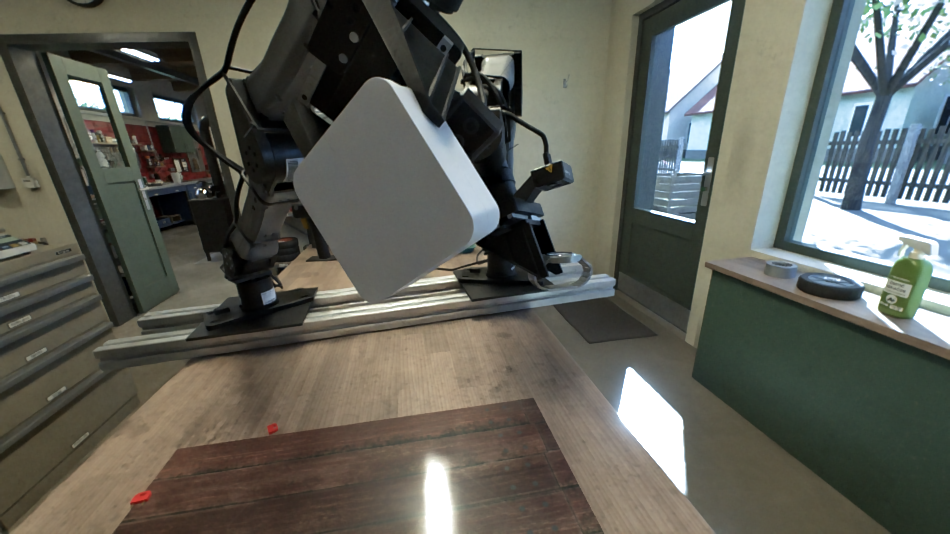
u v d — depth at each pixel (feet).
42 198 8.428
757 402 5.148
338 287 3.043
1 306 4.412
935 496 3.375
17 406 4.480
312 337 2.168
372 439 1.394
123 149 10.201
